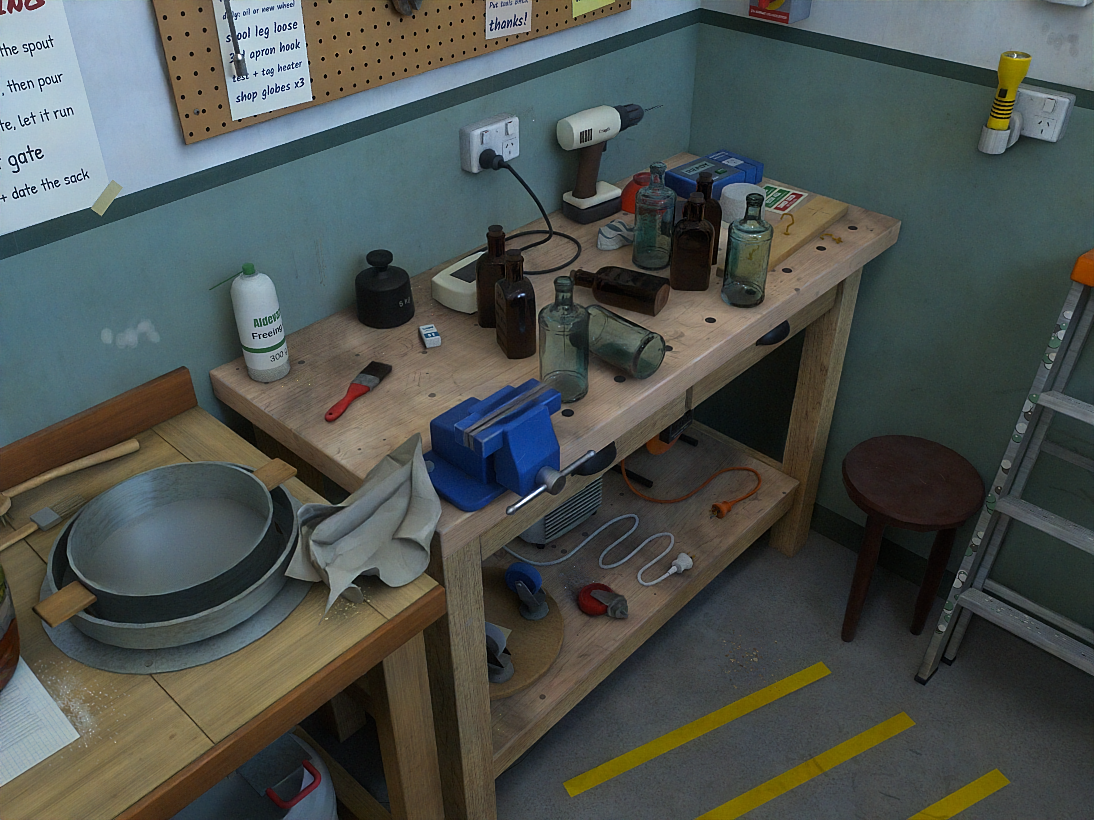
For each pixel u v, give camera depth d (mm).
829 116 2017
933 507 1972
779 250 1833
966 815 1910
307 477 1658
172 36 1274
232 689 1103
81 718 1073
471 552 1398
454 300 1677
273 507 1338
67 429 1392
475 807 1731
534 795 1947
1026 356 1952
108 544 1272
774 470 2369
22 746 1044
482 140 1740
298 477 1643
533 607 1964
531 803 1933
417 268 1801
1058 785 1962
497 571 2076
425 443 1397
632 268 1818
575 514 2160
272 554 1236
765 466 2381
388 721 1346
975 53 1769
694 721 2085
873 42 1888
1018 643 2253
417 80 1627
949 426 2142
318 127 1522
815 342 2129
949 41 1791
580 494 2144
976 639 2263
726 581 2412
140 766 1025
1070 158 1736
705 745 2038
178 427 1496
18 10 1151
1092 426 1922
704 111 2221
